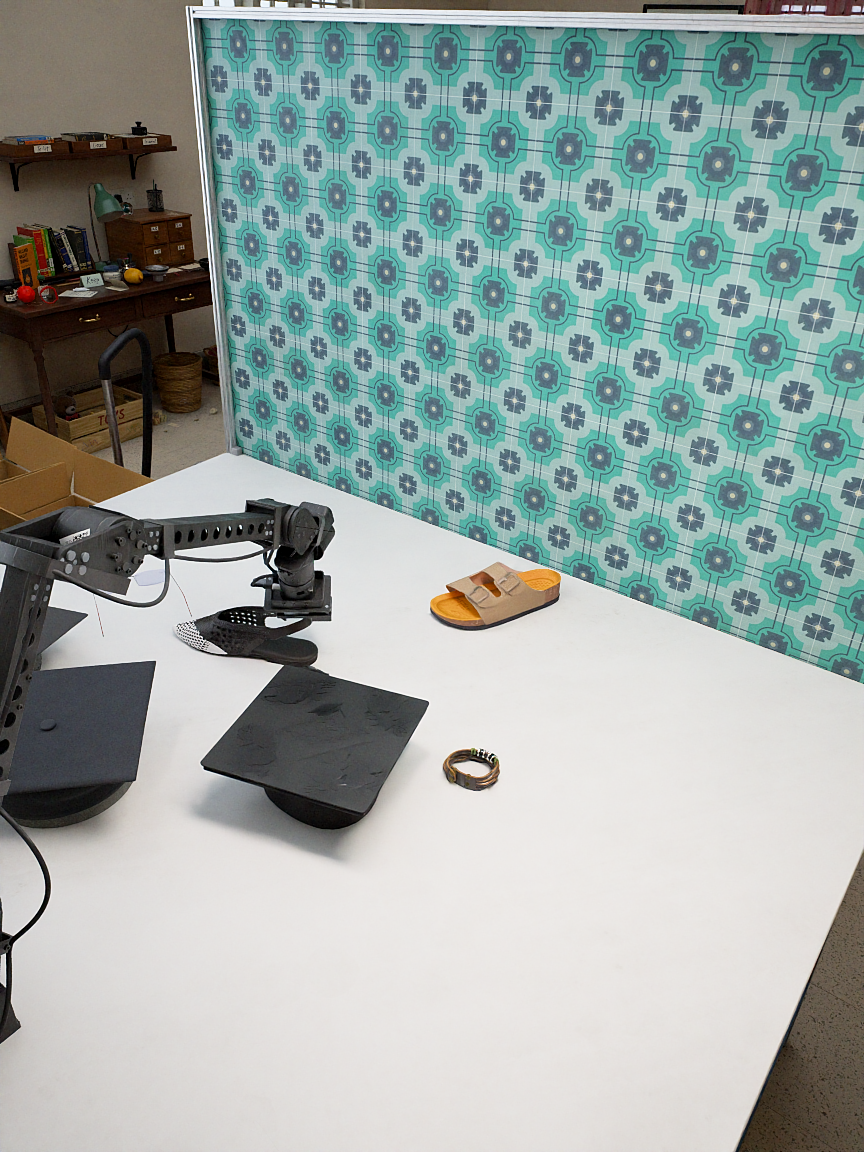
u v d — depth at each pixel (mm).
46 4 4088
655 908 1106
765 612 1570
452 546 1881
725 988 1014
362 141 1684
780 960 1048
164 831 1187
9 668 868
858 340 1310
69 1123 867
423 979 1012
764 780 1306
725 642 1608
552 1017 977
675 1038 961
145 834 1181
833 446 1391
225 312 2092
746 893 1130
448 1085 910
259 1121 874
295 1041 945
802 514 1462
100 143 4280
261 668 1499
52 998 978
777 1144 1734
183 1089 898
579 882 1136
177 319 5230
